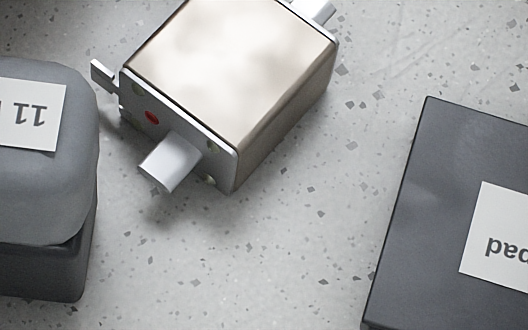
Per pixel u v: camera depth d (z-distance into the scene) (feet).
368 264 1.536
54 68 1.279
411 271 1.479
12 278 1.422
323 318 1.509
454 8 1.668
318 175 1.572
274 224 1.546
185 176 1.506
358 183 1.572
